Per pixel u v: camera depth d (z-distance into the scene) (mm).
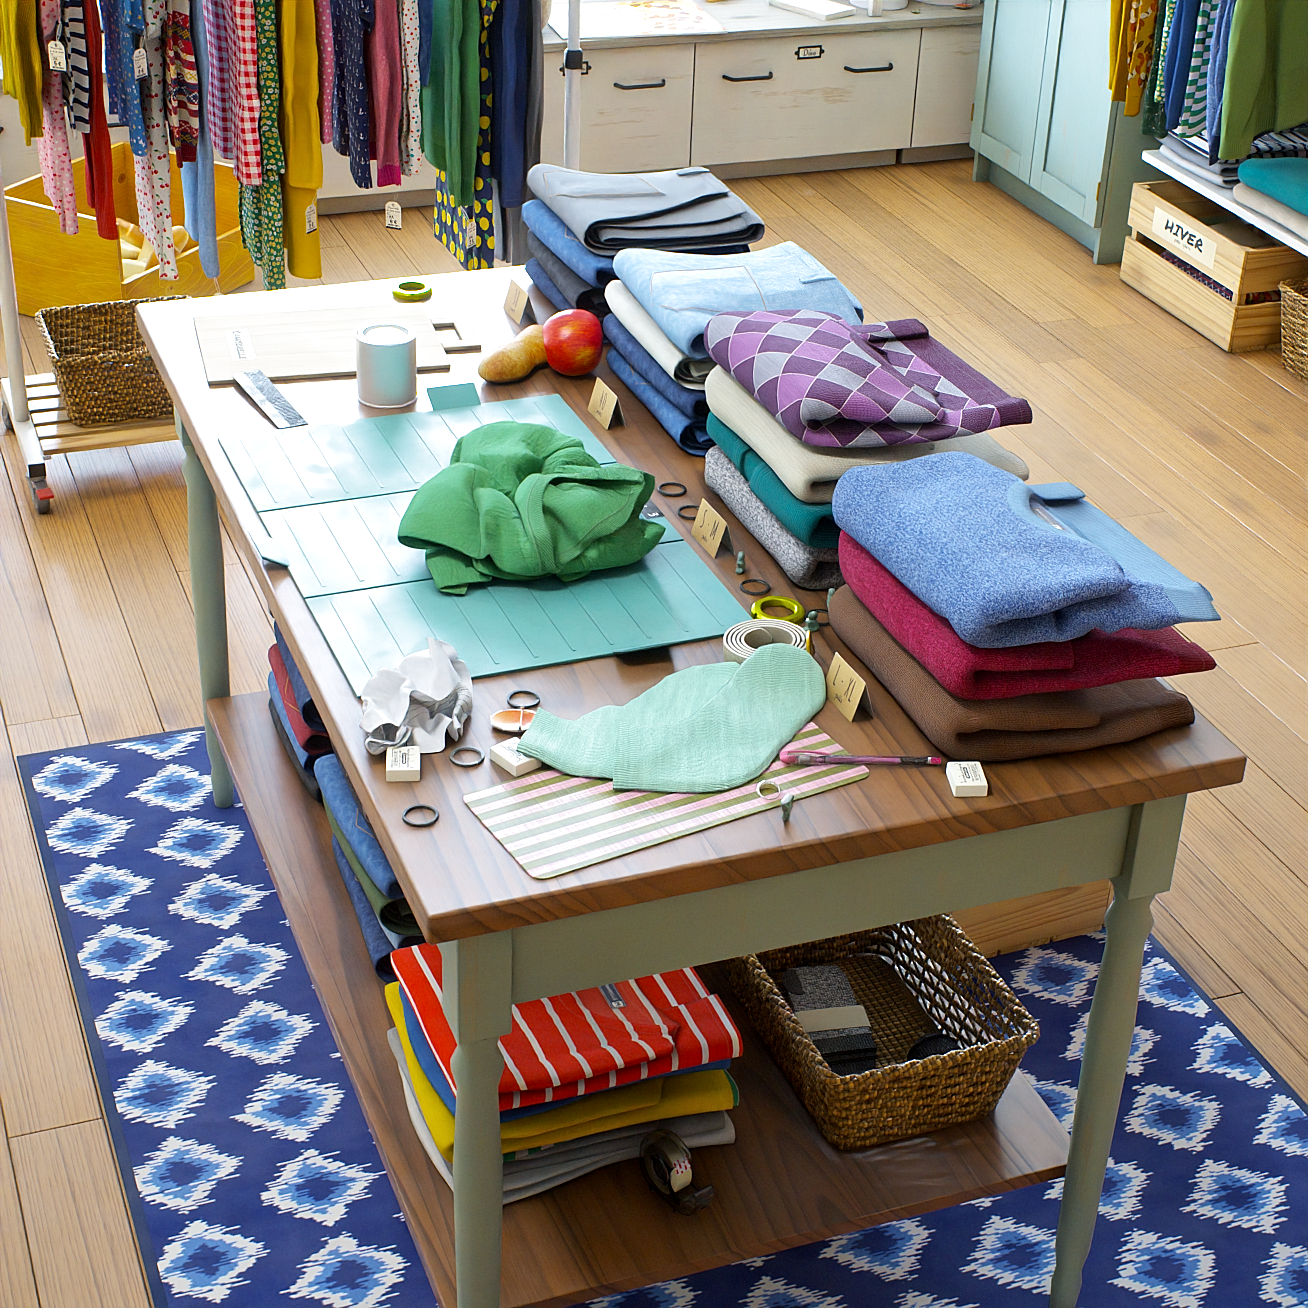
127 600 3850
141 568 3949
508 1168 2377
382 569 2367
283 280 4128
